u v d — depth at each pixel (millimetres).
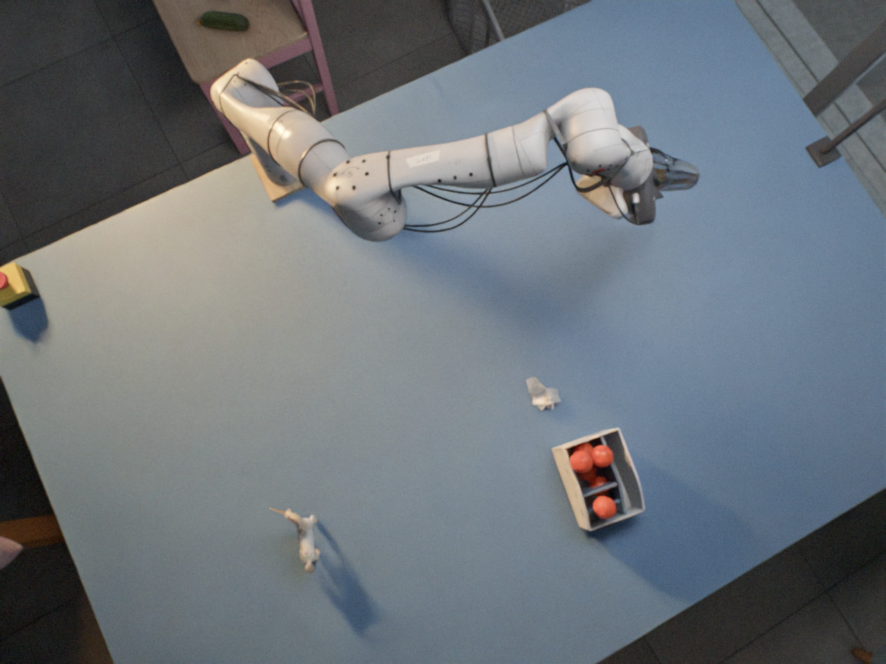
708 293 1383
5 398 2089
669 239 1406
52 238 2209
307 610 1219
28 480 2037
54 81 2336
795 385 1346
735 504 1289
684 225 1415
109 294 1336
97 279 1342
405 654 1208
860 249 1417
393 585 1234
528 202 1413
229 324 1332
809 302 1387
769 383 1345
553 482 1286
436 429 1300
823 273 1402
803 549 2075
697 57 1507
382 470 1279
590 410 1320
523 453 1296
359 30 2426
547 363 1338
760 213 1427
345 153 961
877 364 1362
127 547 1232
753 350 1359
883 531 2096
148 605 1211
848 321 1380
